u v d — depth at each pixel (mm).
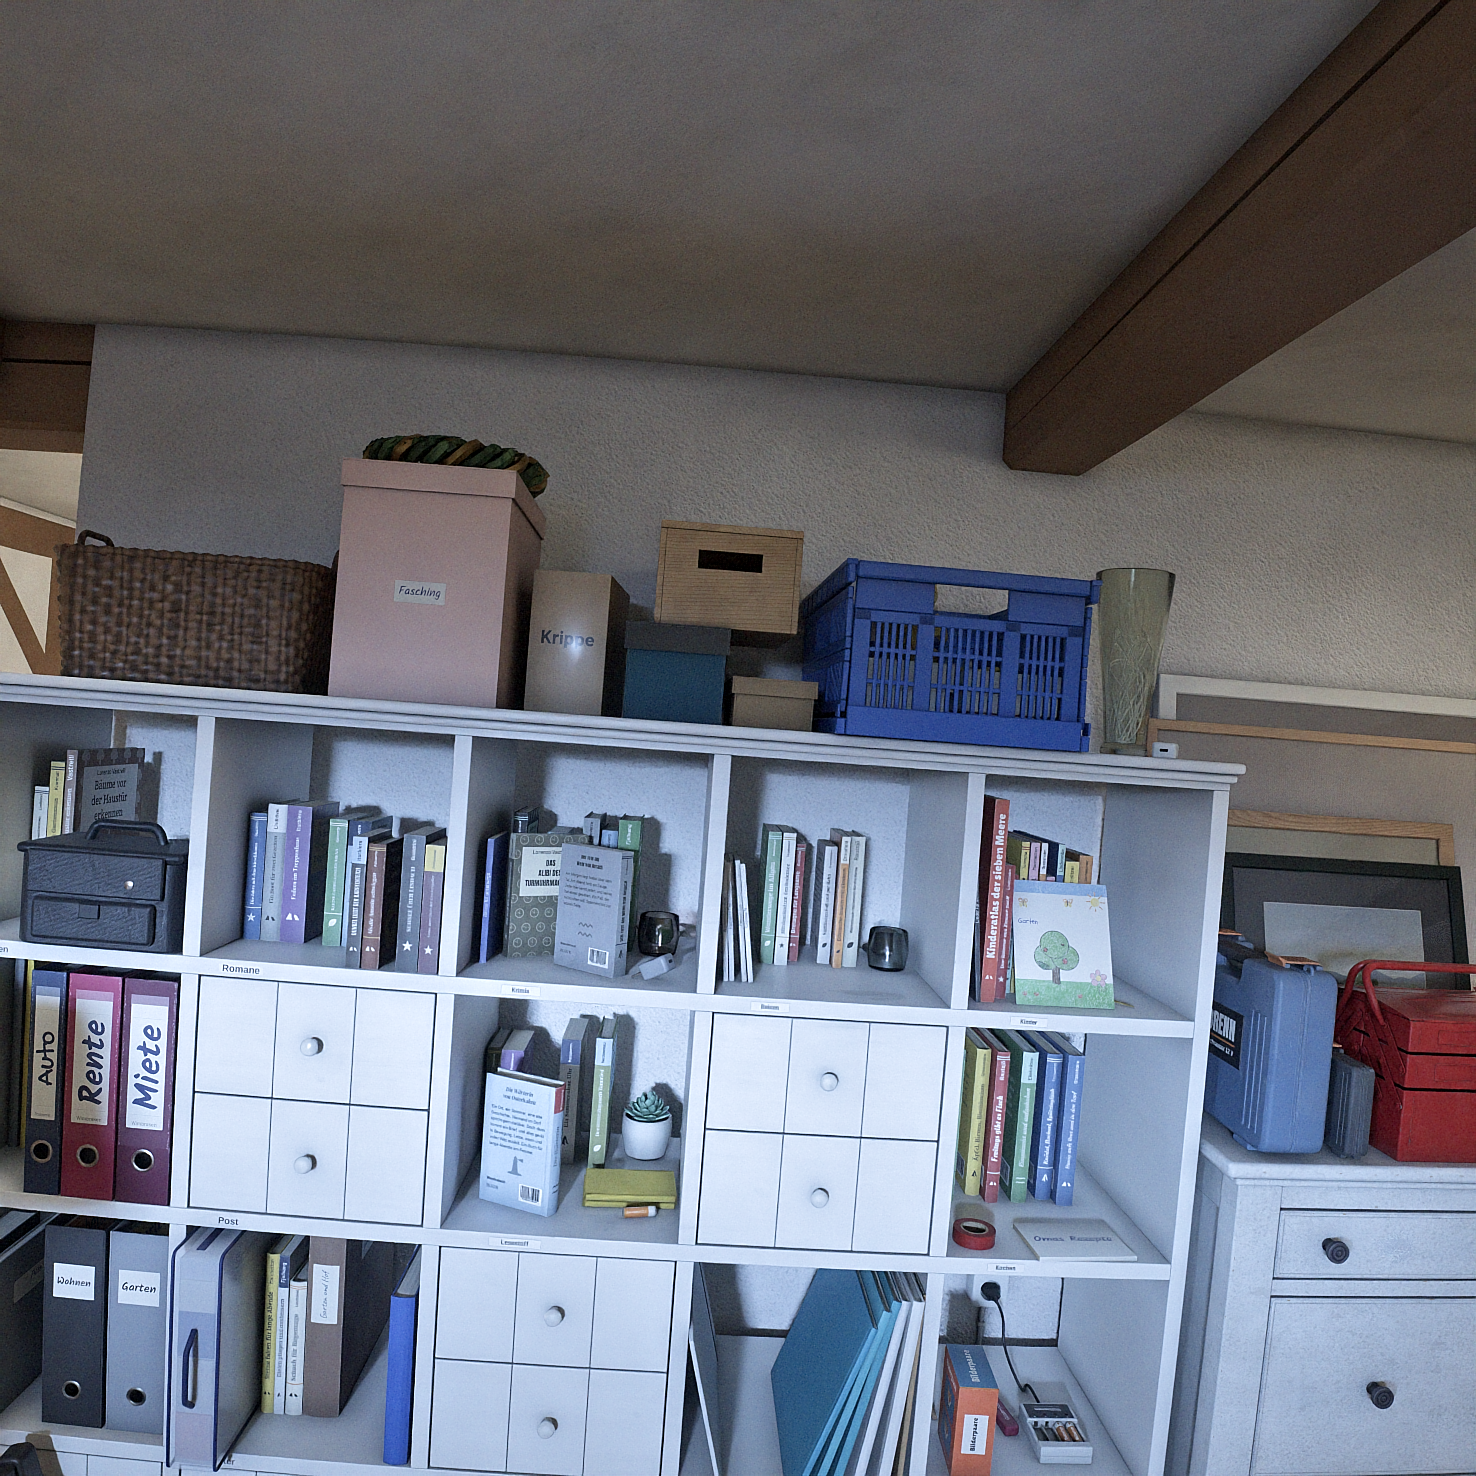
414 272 1560
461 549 1451
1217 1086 1549
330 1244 1527
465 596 1451
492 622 1454
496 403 1880
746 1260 1456
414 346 1874
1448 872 1817
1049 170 1153
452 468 1446
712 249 1420
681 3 922
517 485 1467
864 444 1905
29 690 1407
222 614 1484
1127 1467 1541
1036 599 1440
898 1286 1496
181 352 1857
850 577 1412
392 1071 1439
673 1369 1453
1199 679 1902
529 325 1750
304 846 1561
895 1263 1464
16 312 1812
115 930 1400
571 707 1556
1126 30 907
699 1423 1593
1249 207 1045
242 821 1544
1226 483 1931
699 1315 1588
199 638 1484
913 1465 1466
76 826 1599
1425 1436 1434
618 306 1644
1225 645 1931
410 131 1166
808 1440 1455
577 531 1885
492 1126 1540
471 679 1452
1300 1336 1426
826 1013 1461
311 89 1090
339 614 1442
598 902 1521
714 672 1463
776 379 1899
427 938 1445
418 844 1445
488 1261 1444
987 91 1018
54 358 1857
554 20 957
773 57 992
